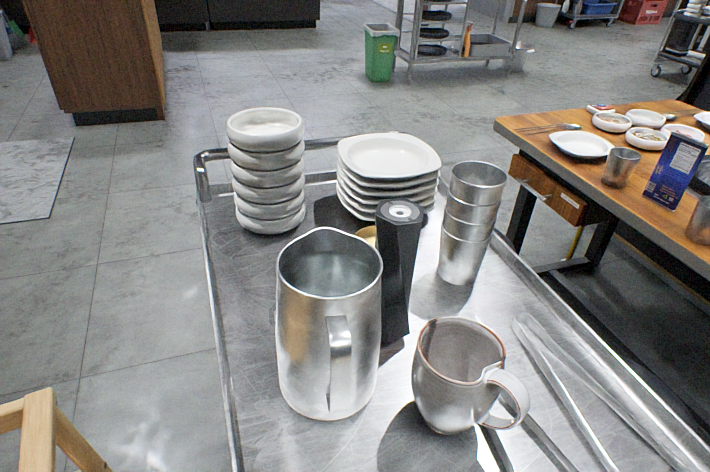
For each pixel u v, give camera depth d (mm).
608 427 504
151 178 2564
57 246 2050
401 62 4632
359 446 473
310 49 4874
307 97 3710
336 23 5931
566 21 6640
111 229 2168
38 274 1899
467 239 626
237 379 532
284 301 422
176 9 5036
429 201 778
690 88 2191
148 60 2981
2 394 1453
